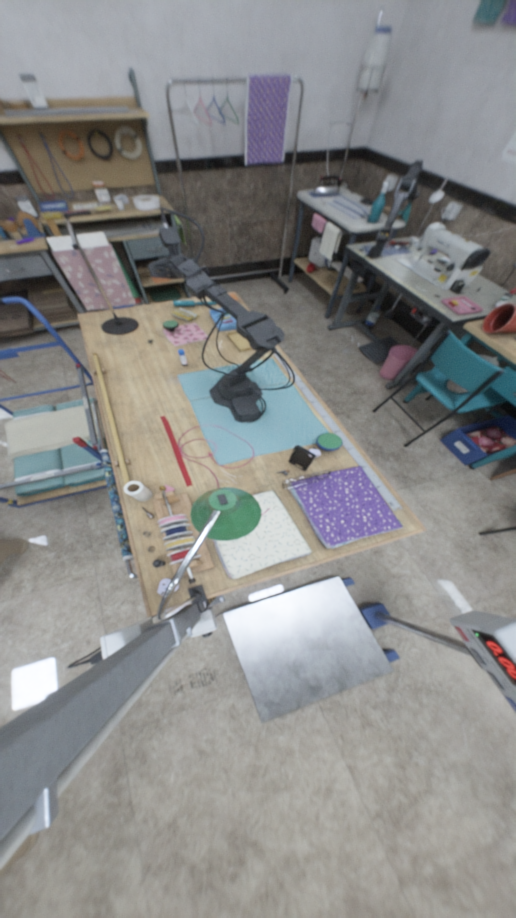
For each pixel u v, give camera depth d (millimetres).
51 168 1963
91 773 1114
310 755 1147
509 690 648
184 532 744
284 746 1160
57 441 1656
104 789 1092
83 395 1505
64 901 954
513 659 600
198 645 1342
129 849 1014
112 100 1770
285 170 2353
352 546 853
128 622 1390
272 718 1147
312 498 901
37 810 208
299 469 995
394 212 1707
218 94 1891
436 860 1007
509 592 1477
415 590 1479
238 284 3127
